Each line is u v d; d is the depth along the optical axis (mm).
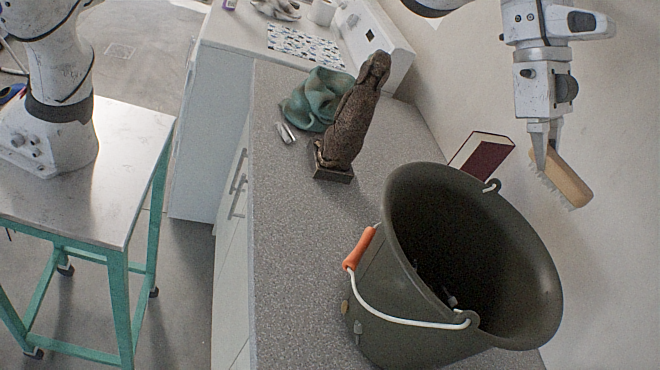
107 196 613
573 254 691
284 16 1417
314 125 923
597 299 616
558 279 505
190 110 1254
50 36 421
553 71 357
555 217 752
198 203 1586
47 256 1262
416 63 1413
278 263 627
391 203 497
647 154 571
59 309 1150
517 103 387
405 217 632
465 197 620
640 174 580
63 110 534
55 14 398
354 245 728
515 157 892
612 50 660
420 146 1136
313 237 701
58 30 424
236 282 924
